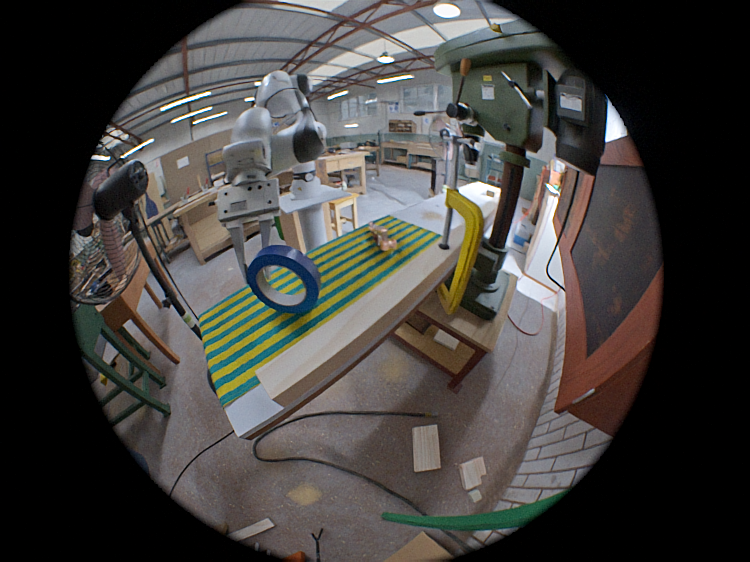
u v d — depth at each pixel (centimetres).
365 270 39.7
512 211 47.0
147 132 196.4
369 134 621.7
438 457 48.4
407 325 96.1
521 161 35.6
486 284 63.8
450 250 37.8
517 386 68.6
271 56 196.9
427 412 67.8
